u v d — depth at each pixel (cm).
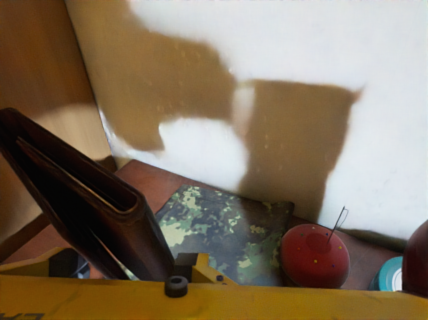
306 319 5.6
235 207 33.9
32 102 31.4
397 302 6.4
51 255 10.8
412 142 22.5
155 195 36.3
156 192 36.8
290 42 22.6
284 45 22.9
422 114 21.0
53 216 7.0
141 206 7.0
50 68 32.2
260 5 22.0
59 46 32.4
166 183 38.2
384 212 27.6
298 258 24.0
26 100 30.7
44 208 7.1
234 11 23.3
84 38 33.6
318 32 21.2
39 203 7.3
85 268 11.9
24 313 5.5
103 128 42.5
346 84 22.4
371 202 27.7
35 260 10.2
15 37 27.9
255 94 26.9
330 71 22.4
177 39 27.5
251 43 24.1
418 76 19.8
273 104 26.6
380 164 24.9
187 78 29.7
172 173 40.0
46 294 6.2
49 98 33.1
